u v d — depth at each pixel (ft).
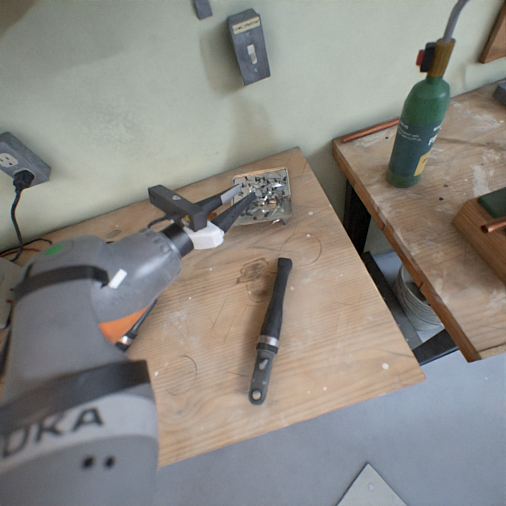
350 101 2.227
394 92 2.267
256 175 2.336
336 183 3.012
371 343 1.462
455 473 3.216
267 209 2.008
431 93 1.449
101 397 0.766
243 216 1.976
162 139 2.067
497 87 2.278
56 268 0.946
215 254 1.984
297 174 2.244
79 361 0.810
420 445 3.410
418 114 1.528
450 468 3.247
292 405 1.385
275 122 2.202
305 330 1.568
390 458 3.403
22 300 0.906
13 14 1.340
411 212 1.911
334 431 3.661
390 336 1.461
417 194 1.980
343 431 3.642
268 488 3.489
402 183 1.981
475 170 1.988
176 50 1.635
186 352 1.643
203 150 2.237
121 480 0.673
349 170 2.311
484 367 3.697
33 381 0.763
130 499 0.680
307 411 1.358
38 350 0.806
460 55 2.152
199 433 1.403
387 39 1.906
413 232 1.827
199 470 3.737
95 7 1.396
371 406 3.724
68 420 0.698
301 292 1.695
